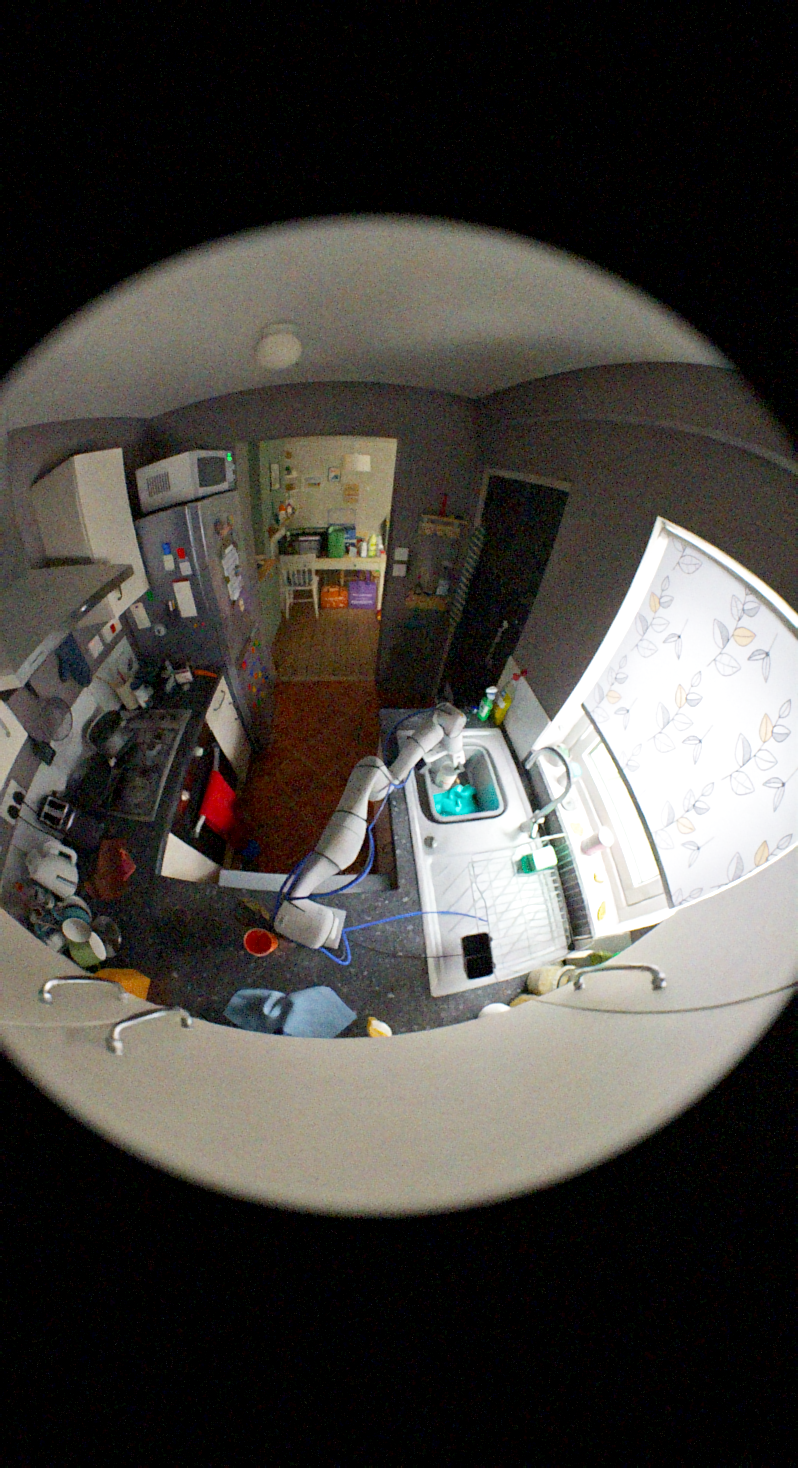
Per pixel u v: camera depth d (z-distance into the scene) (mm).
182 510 826
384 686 2629
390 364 619
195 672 1357
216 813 1171
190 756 1073
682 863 357
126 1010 121
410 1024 487
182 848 939
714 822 295
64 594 463
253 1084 78
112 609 796
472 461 1244
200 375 463
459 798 1181
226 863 1358
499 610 1347
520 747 1143
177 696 1261
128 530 763
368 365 639
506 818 966
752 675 218
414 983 582
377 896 768
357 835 616
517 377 506
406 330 328
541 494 881
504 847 893
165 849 795
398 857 858
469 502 1431
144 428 726
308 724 2377
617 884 634
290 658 2964
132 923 559
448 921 724
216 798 1181
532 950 634
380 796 767
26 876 357
